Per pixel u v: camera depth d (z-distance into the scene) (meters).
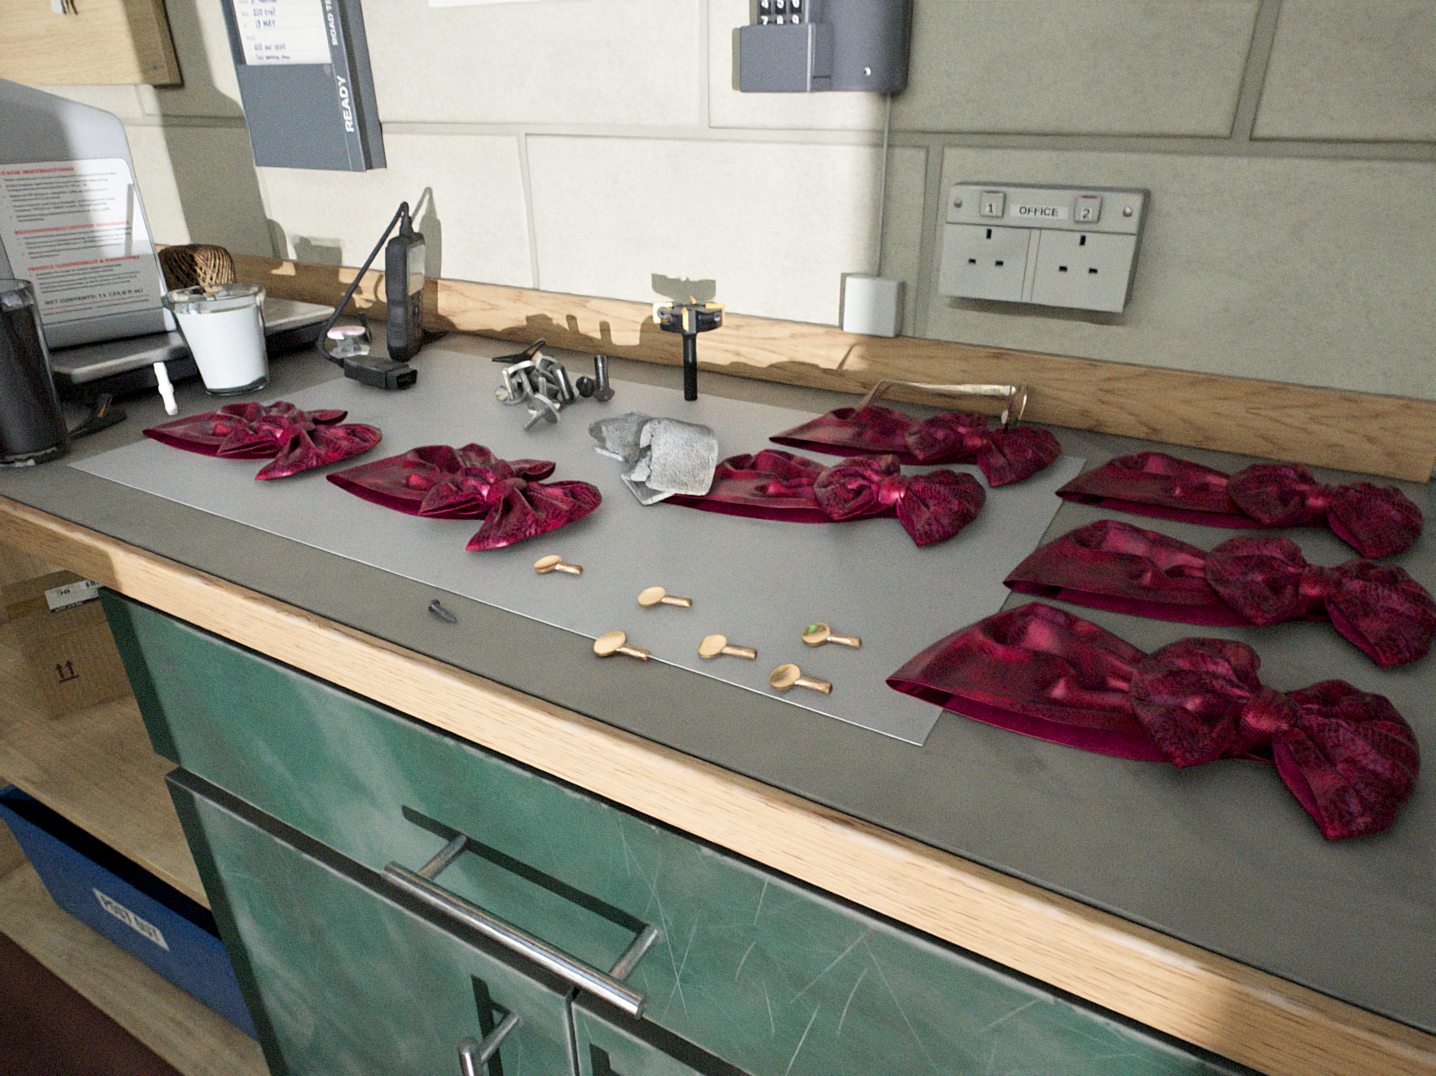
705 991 0.467
